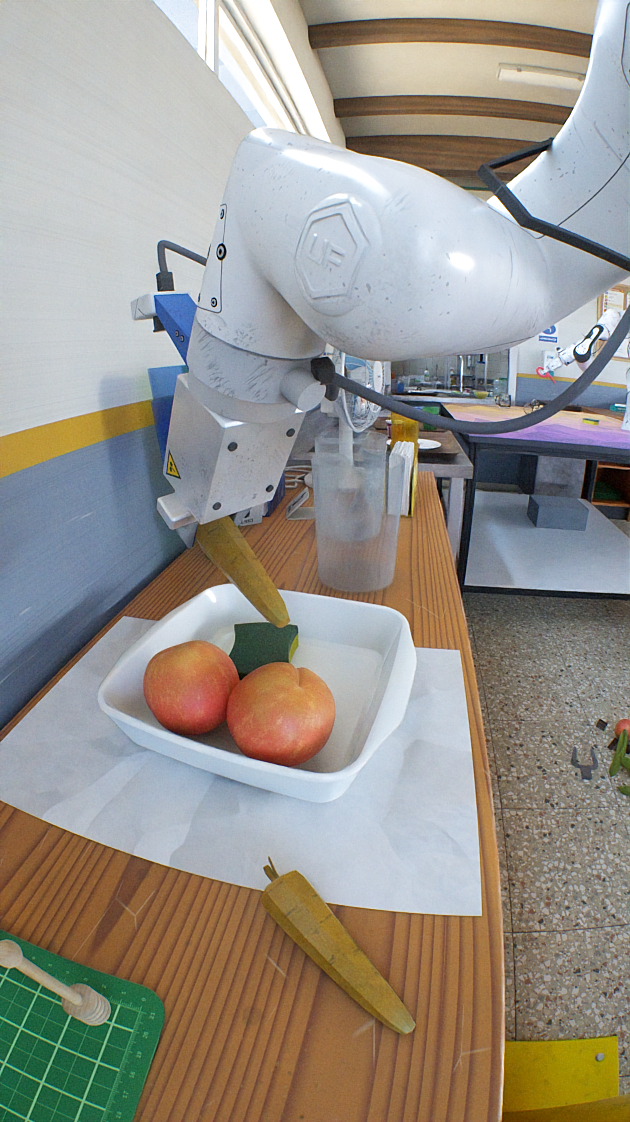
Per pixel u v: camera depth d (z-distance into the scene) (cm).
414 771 33.2
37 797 30.0
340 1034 15.5
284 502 99.7
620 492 349.6
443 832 27.7
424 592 60.6
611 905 79.2
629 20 5.4
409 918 22.0
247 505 31.7
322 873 25.4
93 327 49.8
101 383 53.2
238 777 31.4
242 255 17.6
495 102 178.7
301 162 13.2
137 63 42.2
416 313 12.2
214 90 66.1
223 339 20.7
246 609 52.2
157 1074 12.9
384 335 13.1
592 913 78.8
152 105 49.2
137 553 65.6
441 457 139.2
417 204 10.6
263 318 19.5
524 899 87.5
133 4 35.4
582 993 60.4
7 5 19.4
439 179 11.2
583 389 17.7
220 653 36.9
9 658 40.8
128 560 63.3
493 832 27.2
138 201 53.0
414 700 41.0
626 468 319.4
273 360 21.3
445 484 431.0
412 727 37.8
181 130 58.9
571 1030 53.0
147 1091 11.9
